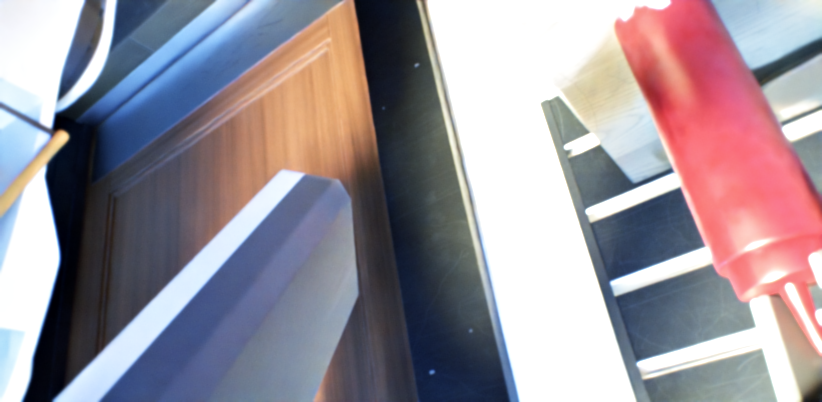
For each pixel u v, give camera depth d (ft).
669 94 1.005
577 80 1.312
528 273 2.027
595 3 0.709
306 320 0.205
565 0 0.726
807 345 0.853
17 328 1.245
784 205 0.851
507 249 2.102
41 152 1.323
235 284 0.173
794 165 0.887
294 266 0.190
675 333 1.642
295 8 3.792
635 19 1.085
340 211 0.220
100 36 1.643
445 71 2.537
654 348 1.662
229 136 3.862
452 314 2.060
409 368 2.474
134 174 4.384
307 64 3.602
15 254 1.254
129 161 4.493
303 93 3.539
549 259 1.997
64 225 4.542
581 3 0.721
